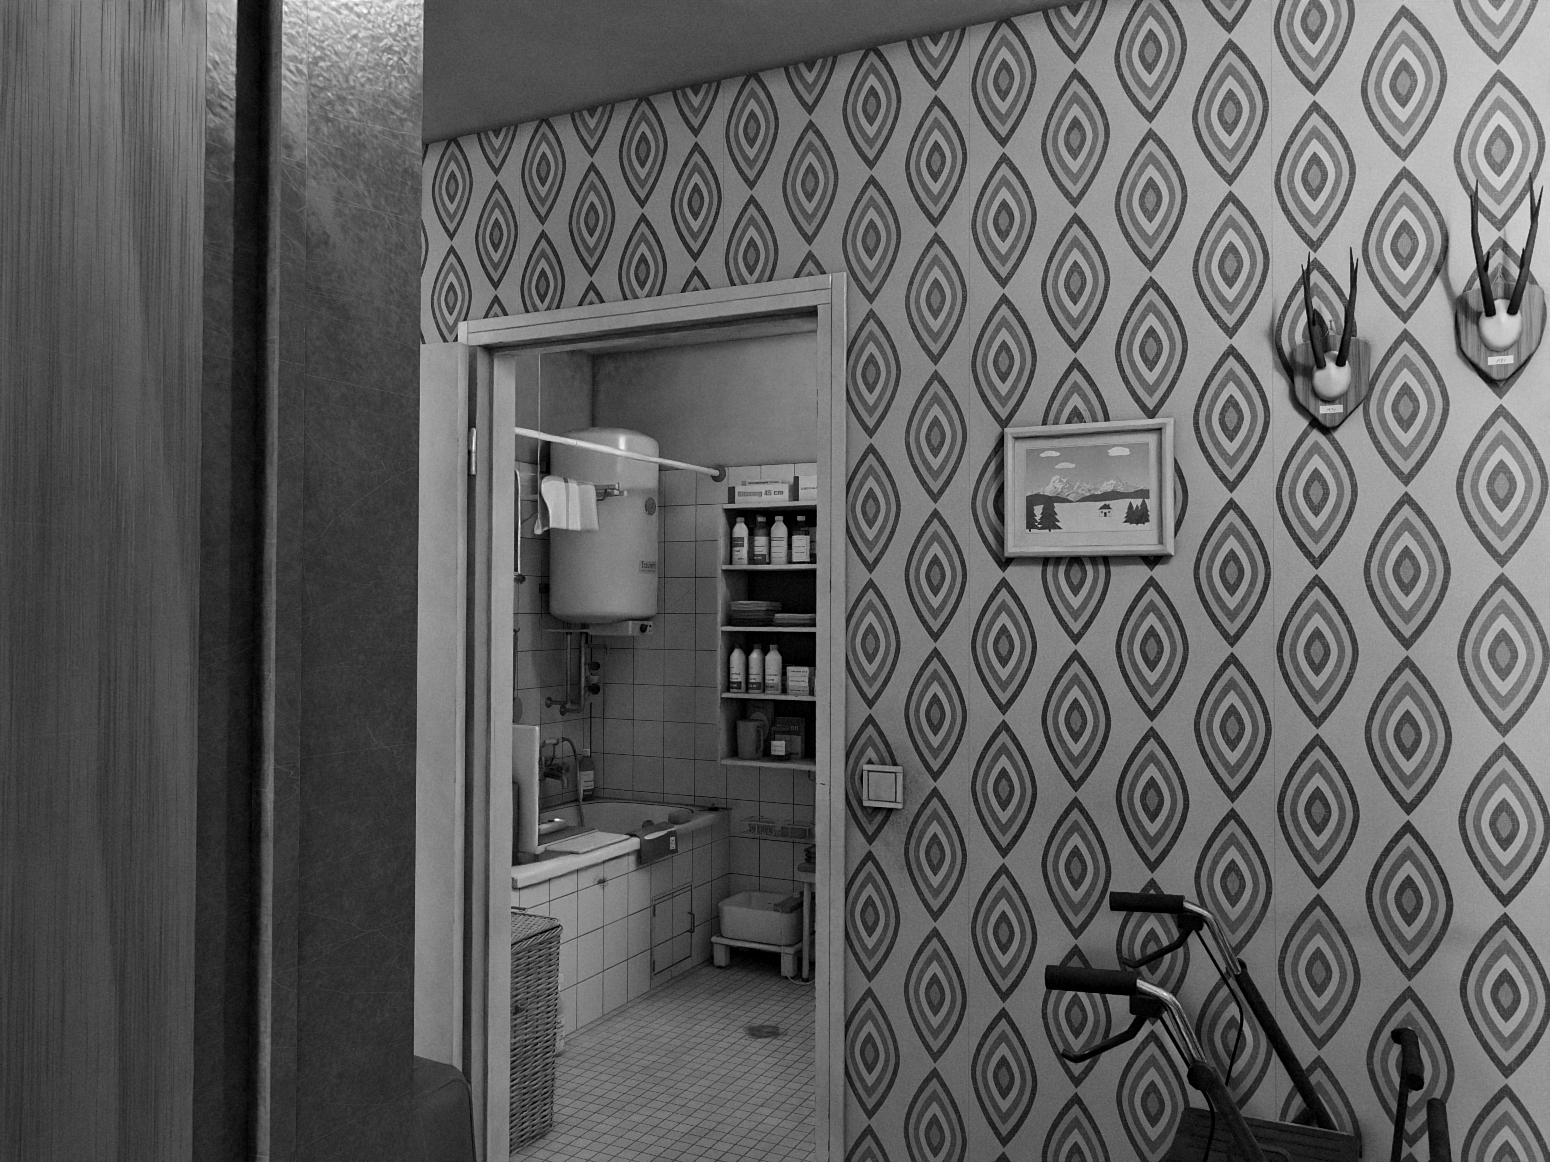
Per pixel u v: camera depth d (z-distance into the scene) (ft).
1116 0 7.028
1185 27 6.854
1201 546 6.762
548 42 7.647
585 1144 10.133
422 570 8.931
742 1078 11.566
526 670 15.734
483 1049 9.058
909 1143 7.454
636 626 15.588
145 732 1.285
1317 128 6.539
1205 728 6.735
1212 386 6.753
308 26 1.678
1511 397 6.115
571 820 16.096
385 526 1.807
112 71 1.255
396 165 1.832
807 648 15.562
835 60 7.816
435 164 9.297
